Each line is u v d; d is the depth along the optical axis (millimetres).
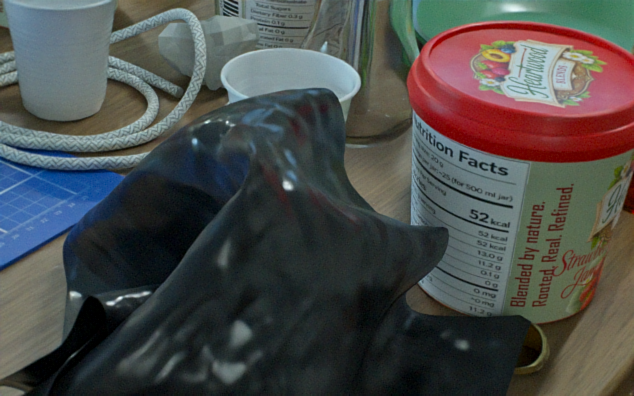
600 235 625
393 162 771
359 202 615
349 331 536
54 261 662
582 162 588
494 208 603
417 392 587
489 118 581
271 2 866
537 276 622
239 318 502
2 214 691
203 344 498
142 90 820
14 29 761
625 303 662
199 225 581
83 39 759
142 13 932
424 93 605
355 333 540
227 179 534
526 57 634
